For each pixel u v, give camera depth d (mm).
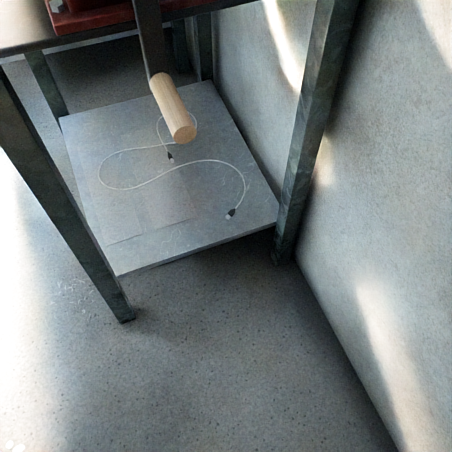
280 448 960
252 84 1080
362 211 762
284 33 830
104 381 1031
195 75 1593
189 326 1100
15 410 999
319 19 588
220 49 1237
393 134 612
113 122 1223
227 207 1075
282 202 963
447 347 657
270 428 980
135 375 1038
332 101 740
